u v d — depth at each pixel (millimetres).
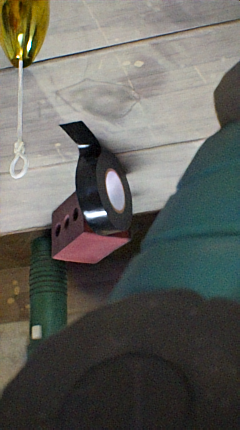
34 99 411
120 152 495
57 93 406
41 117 433
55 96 409
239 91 81
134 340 51
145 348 50
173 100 422
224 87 83
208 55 376
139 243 706
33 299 643
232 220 59
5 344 753
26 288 750
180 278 56
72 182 539
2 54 363
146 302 55
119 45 365
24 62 276
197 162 74
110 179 493
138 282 59
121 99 417
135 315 54
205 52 373
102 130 455
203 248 57
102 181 458
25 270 760
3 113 425
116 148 483
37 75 385
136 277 61
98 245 553
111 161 484
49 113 428
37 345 616
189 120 449
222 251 56
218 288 52
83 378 50
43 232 653
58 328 628
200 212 63
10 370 738
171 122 450
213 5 334
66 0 323
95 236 529
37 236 664
